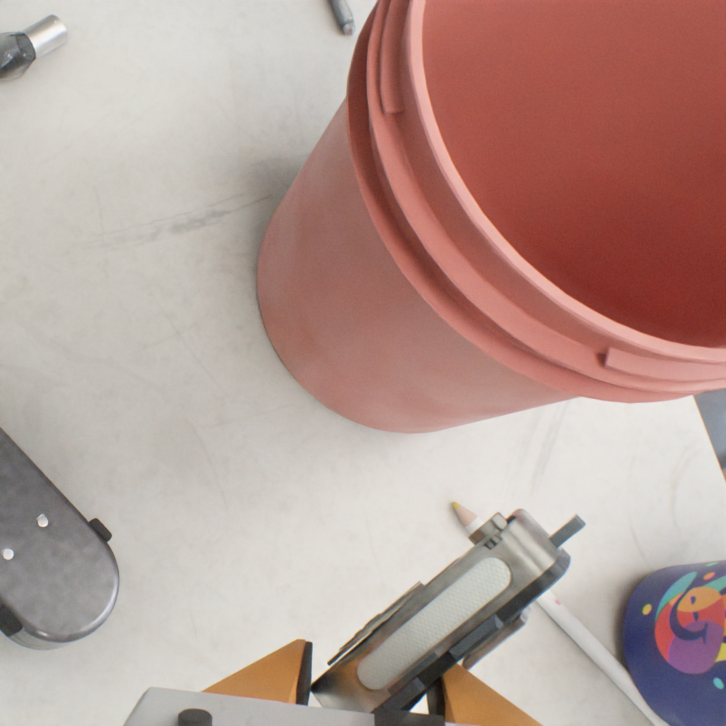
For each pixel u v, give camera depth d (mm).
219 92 466
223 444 421
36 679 383
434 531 426
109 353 423
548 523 436
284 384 432
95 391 417
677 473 453
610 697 420
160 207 445
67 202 438
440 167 242
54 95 451
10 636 366
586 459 447
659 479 451
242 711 157
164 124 456
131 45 465
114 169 446
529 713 412
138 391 421
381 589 415
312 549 415
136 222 441
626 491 446
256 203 453
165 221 443
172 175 450
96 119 451
